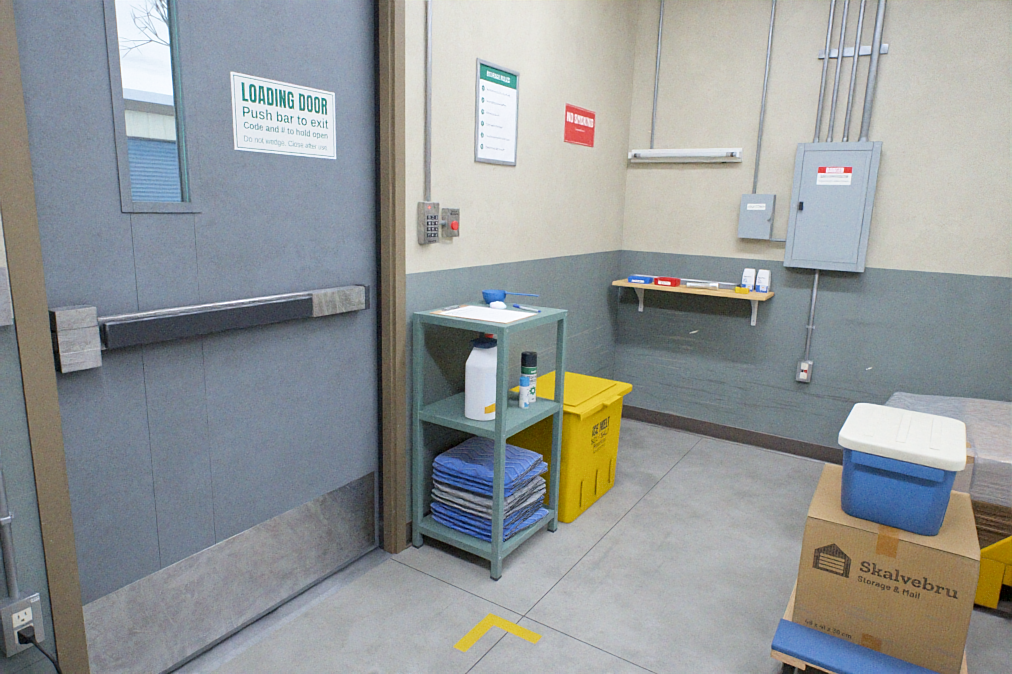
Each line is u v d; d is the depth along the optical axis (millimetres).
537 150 2913
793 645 1767
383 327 2269
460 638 1977
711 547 2555
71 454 1492
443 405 2442
